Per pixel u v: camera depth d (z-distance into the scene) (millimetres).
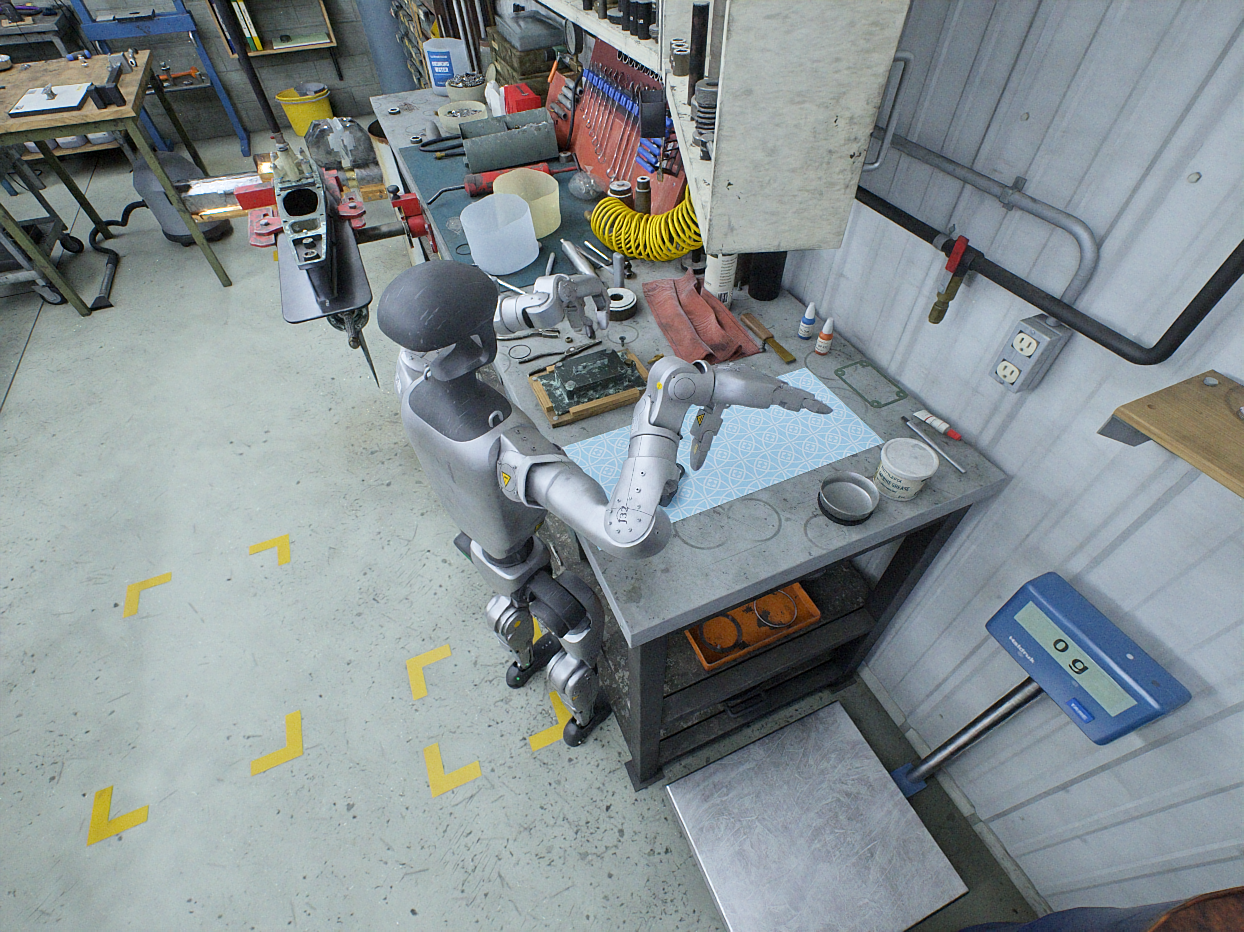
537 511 921
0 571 2007
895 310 1129
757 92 602
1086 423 866
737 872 1312
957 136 908
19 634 1849
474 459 765
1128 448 825
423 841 1440
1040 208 805
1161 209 708
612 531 645
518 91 1957
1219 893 629
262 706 1672
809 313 1208
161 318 2999
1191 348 724
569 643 1183
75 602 1917
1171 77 664
